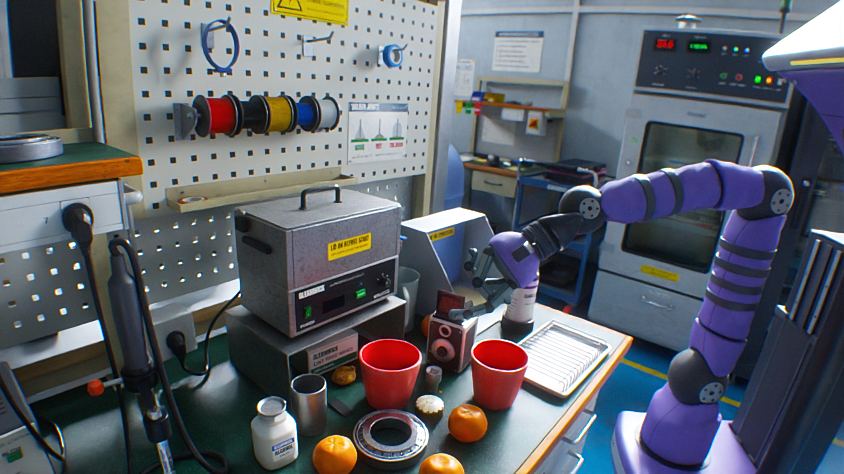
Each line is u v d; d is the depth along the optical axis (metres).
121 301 0.467
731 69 1.918
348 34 0.976
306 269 0.731
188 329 0.805
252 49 0.814
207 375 0.829
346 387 0.837
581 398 0.851
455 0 1.237
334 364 0.886
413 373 0.759
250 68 0.823
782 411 0.789
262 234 0.726
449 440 0.725
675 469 0.830
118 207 0.519
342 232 0.772
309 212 0.772
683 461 0.831
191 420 0.710
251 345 0.793
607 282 2.554
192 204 0.749
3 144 0.455
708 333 0.782
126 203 0.544
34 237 0.451
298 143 0.958
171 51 0.701
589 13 2.960
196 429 0.692
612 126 3.055
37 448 0.501
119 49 0.638
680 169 0.687
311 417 0.694
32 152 0.472
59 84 0.622
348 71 1.006
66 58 0.585
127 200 0.543
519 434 0.748
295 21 0.866
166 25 0.682
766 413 0.837
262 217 0.725
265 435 0.613
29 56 0.726
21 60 0.718
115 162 0.500
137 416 0.701
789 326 0.806
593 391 0.883
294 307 0.732
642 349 2.564
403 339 0.963
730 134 1.988
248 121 0.776
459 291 1.268
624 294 2.504
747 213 0.709
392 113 1.152
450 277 1.305
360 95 1.054
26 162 0.467
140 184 0.724
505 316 1.093
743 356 2.134
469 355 0.928
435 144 1.366
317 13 0.897
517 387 0.790
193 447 0.557
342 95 1.013
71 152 0.541
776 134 1.904
